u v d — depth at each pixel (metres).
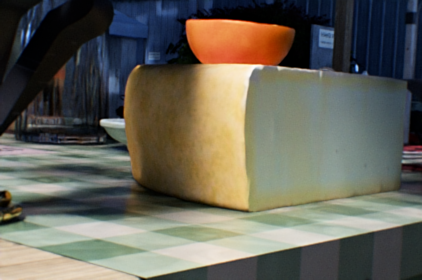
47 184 0.406
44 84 0.316
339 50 4.853
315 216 0.346
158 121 0.379
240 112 0.338
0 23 0.272
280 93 0.359
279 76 0.357
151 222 0.309
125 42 16.569
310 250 0.282
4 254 0.241
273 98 0.354
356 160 0.420
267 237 0.290
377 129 0.436
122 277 0.220
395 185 0.459
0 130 0.307
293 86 0.367
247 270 0.255
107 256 0.244
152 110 0.384
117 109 15.859
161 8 20.770
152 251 0.255
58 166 0.495
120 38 16.488
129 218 0.316
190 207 0.353
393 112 0.450
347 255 0.302
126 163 0.536
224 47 0.495
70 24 0.306
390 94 0.446
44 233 0.276
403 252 0.337
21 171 0.458
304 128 0.377
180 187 0.373
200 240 0.278
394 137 0.453
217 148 0.348
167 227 0.300
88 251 0.250
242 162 0.341
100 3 0.312
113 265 0.232
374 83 0.430
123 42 16.526
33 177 0.432
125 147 0.673
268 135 0.353
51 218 0.306
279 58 0.512
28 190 0.381
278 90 0.357
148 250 0.256
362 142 0.424
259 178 0.350
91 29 0.316
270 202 0.358
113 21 16.020
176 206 0.354
